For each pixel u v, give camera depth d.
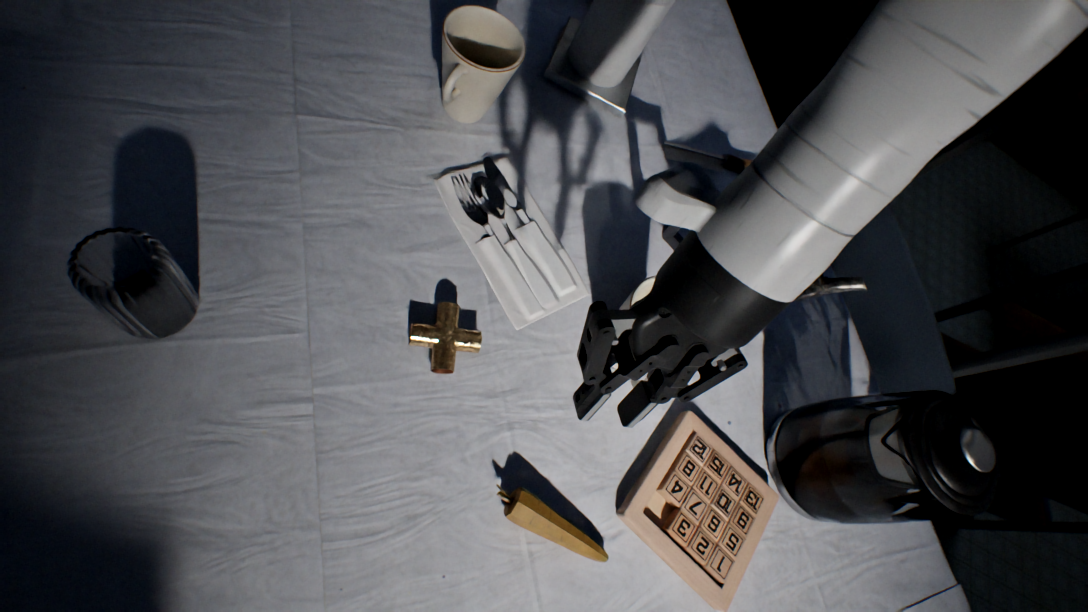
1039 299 2.353
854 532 0.650
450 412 0.530
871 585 0.630
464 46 0.621
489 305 0.587
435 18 0.711
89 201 0.484
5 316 0.431
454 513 0.497
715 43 0.918
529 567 0.503
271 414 0.473
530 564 0.504
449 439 0.520
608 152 0.735
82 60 0.527
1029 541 1.788
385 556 0.465
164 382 0.453
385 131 0.621
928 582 0.660
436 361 0.521
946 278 2.164
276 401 0.478
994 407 1.581
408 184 0.606
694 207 0.301
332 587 0.442
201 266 0.497
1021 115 0.947
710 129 0.830
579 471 0.555
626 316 0.338
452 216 0.606
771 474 0.630
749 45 1.135
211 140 0.544
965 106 0.222
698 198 0.305
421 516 0.486
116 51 0.542
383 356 0.526
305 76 0.608
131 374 0.447
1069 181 2.775
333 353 0.510
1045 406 1.310
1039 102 0.918
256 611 0.420
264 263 0.518
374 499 0.478
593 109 0.755
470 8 0.582
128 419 0.435
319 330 0.513
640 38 0.678
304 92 0.600
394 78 0.652
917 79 0.224
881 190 0.257
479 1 0.752
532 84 0.730
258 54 0.598
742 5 1.146
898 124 0.236
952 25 0.209
